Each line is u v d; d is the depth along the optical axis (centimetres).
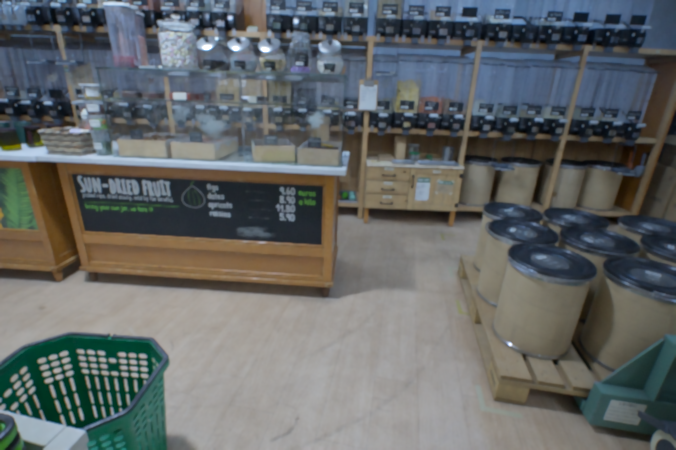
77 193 205.1
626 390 129.8
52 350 117.3
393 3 290.8
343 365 164.6
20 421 71.9
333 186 191.9
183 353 168.2
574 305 143.2
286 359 167.0
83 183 202.6
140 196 203.2
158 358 114.5
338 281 238.6
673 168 344.2
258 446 125.3
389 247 295.4
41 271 236.5
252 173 192.7
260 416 137.0
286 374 158.0
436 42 303.2
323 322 195.1
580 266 149.1
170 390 147.2
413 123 324.6
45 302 203.0
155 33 302.4
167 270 218.3
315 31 302.1
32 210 208.1
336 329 189.7
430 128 317.3
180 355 166.8
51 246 215.1
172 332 182.4
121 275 235.5
